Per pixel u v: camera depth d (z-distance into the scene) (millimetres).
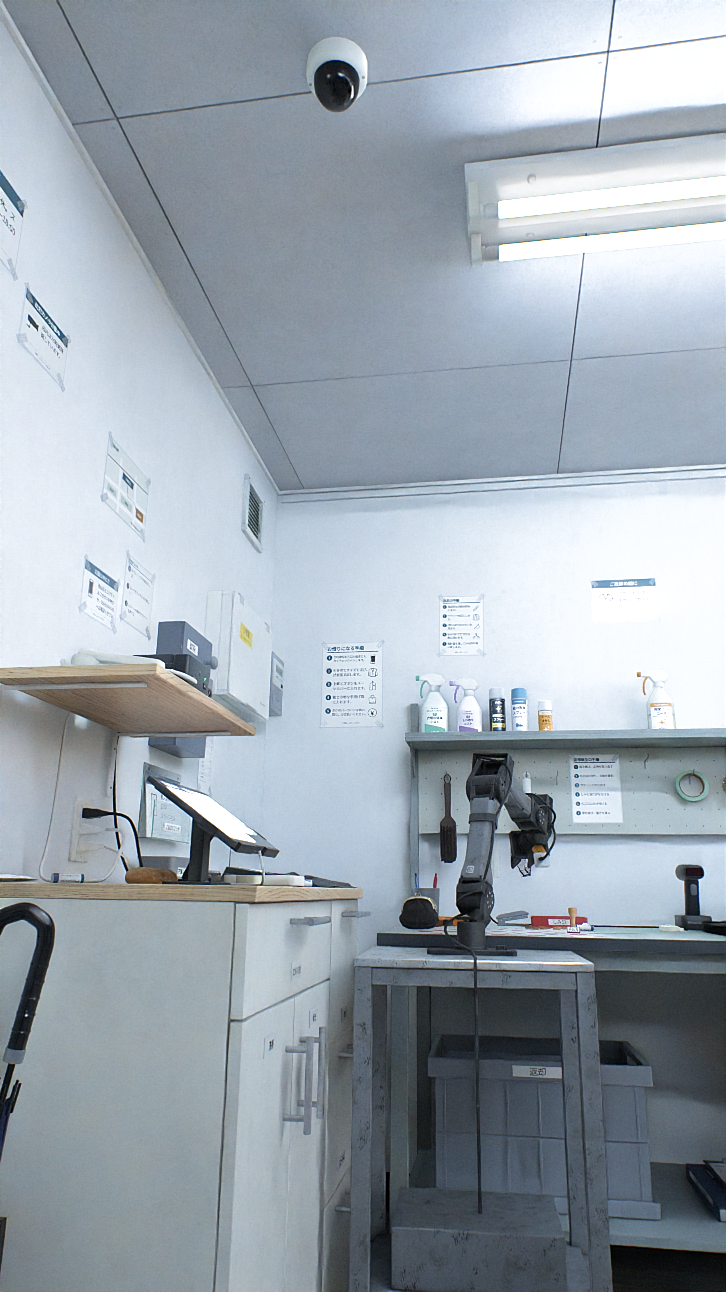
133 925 1205
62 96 1650
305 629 3106
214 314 2271
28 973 1117
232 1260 1076
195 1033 1150
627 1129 2038
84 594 1724
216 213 1931
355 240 2005
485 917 1799
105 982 1188
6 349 1476
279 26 1510
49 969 1206
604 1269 1471
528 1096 2088
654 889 2674
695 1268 2180
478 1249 1556
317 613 3117
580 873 2722
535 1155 2050
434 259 2061
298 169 1809
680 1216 2009
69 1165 1129
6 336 1477
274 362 2474
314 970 1578
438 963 1639
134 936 1200
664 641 2886
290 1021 1395
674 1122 2489
